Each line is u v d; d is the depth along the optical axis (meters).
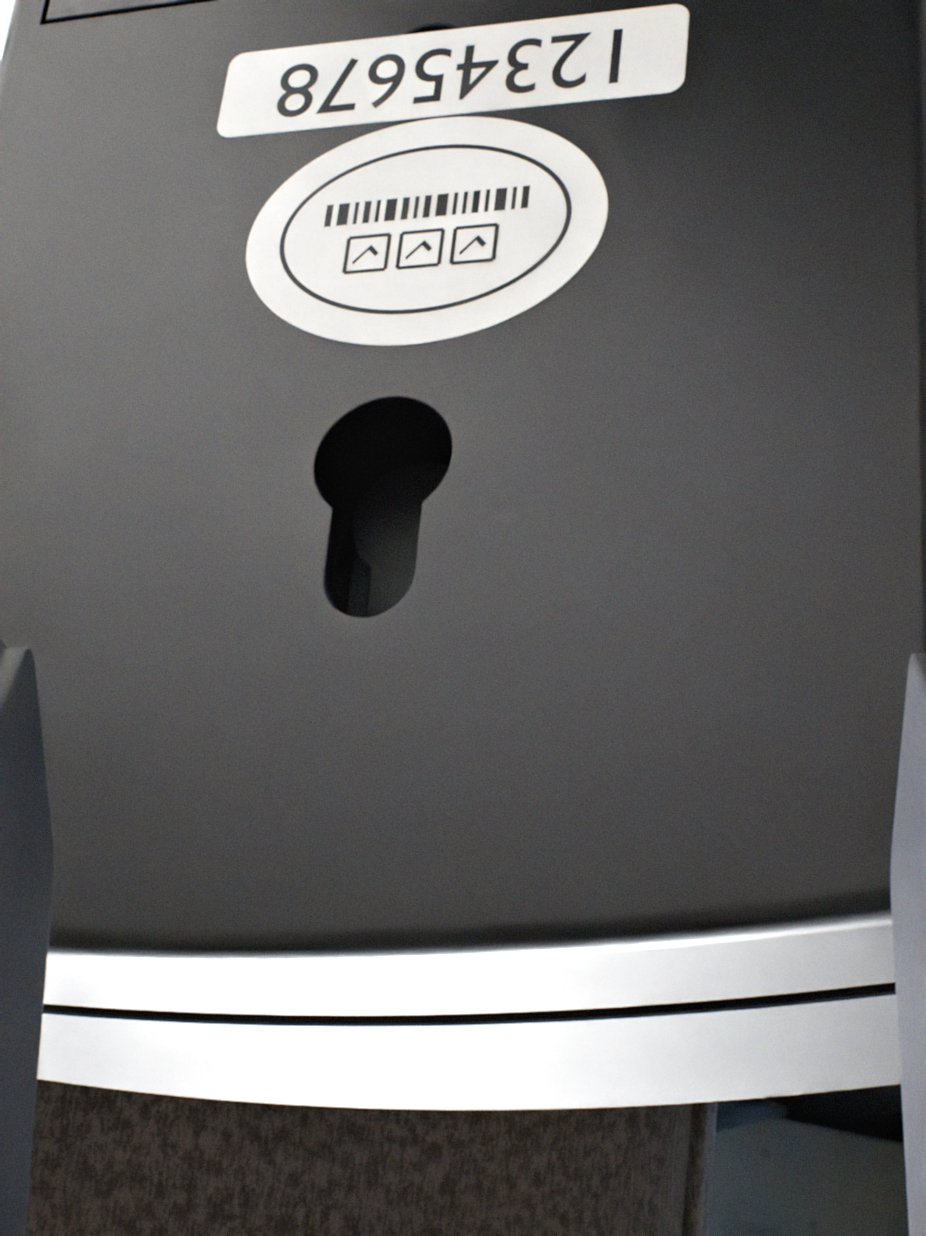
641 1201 0.567
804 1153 2.989
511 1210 0.545
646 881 0.125
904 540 0.131
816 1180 2.979
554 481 0.139
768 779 0.126
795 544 0.132
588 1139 0.562
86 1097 0.512
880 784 0.124
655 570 0.134
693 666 0.130
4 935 0.090
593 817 0.128
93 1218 0.503
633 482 0.138
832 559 0.131
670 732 0.129
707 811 0.126
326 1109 0.534
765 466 0.136
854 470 0.134
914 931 0.092
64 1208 0.501
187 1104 0.522
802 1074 0.142
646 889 0.125
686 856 0.125
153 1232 0.508
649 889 0.125
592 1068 0.142
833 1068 0.141
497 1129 0.550
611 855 0.126
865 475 0.133
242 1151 0.523
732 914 0.123
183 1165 0.516
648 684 0.131
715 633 0.131
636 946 0.124
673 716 0.129
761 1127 2.982
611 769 0.129
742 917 0.122
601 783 0.128
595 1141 0.563
